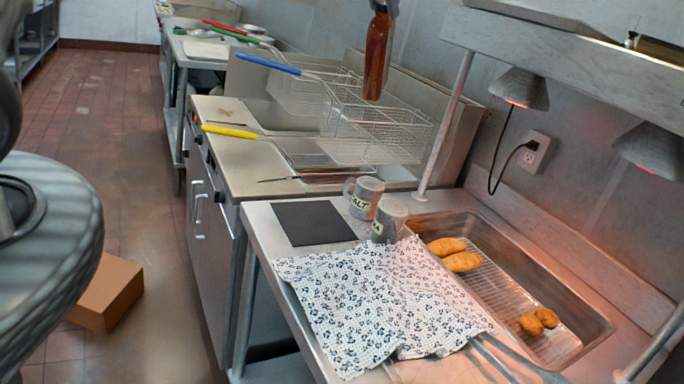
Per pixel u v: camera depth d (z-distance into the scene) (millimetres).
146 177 2487
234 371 1131
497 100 1184
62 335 1313
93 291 1396
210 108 1414
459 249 1041
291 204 933
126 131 3028
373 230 867
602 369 642
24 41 4107
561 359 777
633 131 596
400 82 1399
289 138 1334
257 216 858
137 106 3563
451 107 1014
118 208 2120
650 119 518
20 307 250
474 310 731
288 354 1347
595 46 589
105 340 1361
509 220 1125
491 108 1206
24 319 249
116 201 2172
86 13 4836
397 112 1365
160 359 1363
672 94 486
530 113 1082
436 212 1076
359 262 718
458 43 862
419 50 1497
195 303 1662
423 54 1478
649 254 794
